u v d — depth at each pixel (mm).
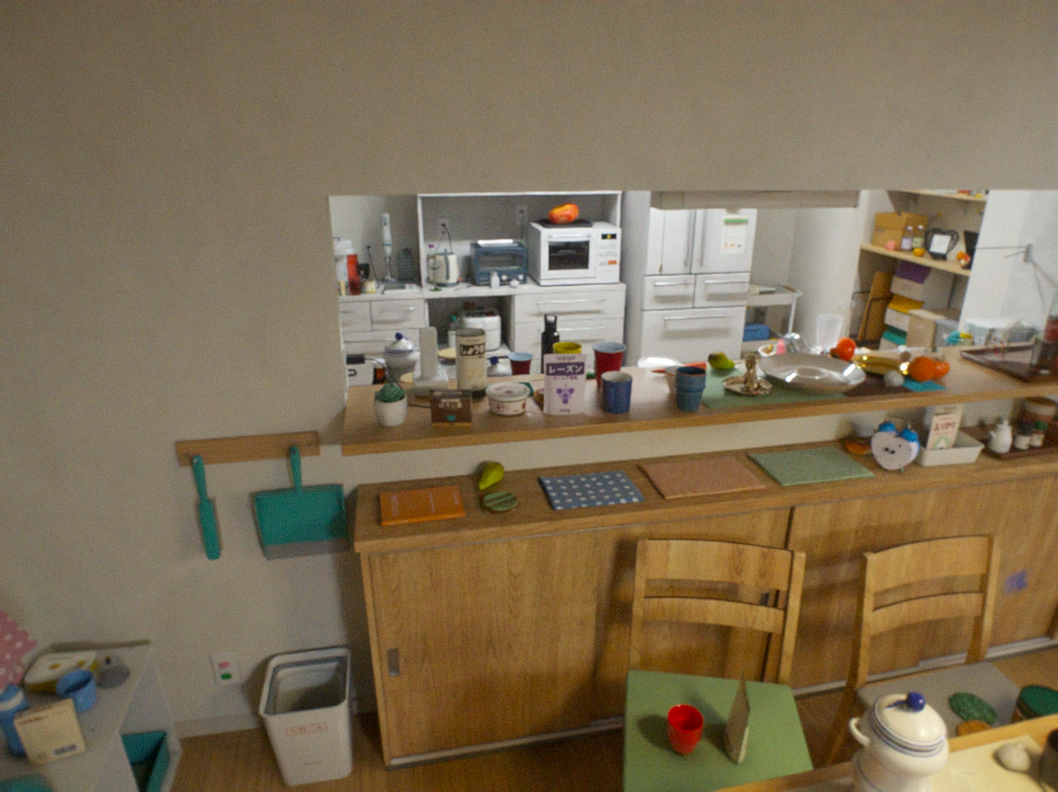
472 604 1773
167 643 1940
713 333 4009
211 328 1646
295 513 1828
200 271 1593
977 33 1761
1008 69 1816
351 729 1993
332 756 1890
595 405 1792
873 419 2160
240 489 1813
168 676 1981
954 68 1784
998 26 1766
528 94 1597
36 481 1693
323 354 1726
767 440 2104
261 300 1646
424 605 1743
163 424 1707
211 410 1719
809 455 2039
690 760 1503
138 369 1645
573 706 1982
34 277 1522
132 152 1473
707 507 1786
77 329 1582
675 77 1650
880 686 1710
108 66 1404
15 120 1404
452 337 3957
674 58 1633
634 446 2014
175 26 1403
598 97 1632
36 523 1732
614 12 1568
